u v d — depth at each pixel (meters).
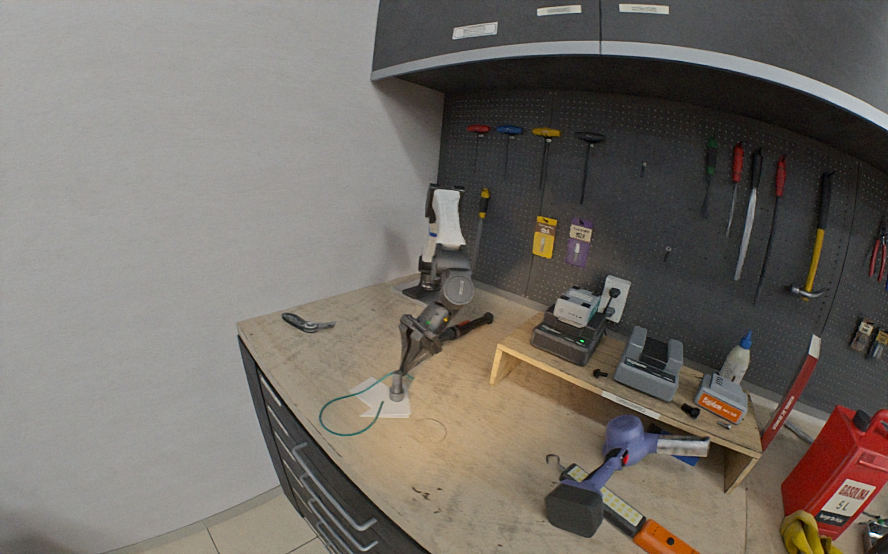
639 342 0.510
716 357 0.646
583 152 0.853
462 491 0.412
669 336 0.754
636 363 0.489
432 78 0.952
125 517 0.538
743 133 0.497
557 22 0.490
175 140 0.560
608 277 0.846
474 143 1.118
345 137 0.916
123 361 0.563
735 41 0.264
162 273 0.620
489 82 0.923
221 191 0.690
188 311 0.695
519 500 0.393
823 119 0.236
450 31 0.668
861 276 0.260
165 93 0.499
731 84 0.377
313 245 0.949
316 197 0.909
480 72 0.828
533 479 0.431
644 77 0.552
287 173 0.816
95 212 0.452
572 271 0.956
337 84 0.832
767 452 0.350
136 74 0.426
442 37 0.688
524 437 0.525
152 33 0.410
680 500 0.332
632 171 0.761
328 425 0.521
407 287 1.147
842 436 0.137
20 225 0.293
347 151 0.938
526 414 0.586
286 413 0.607
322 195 0.922
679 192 0.691
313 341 0.781
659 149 0.689
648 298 0.791
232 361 0.827
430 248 0.982
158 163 0.545
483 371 0.726
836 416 0.174
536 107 0.921
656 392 0.446
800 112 0.286
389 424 0.544
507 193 1.069
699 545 0.236
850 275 0.294
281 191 0.819
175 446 0.705
